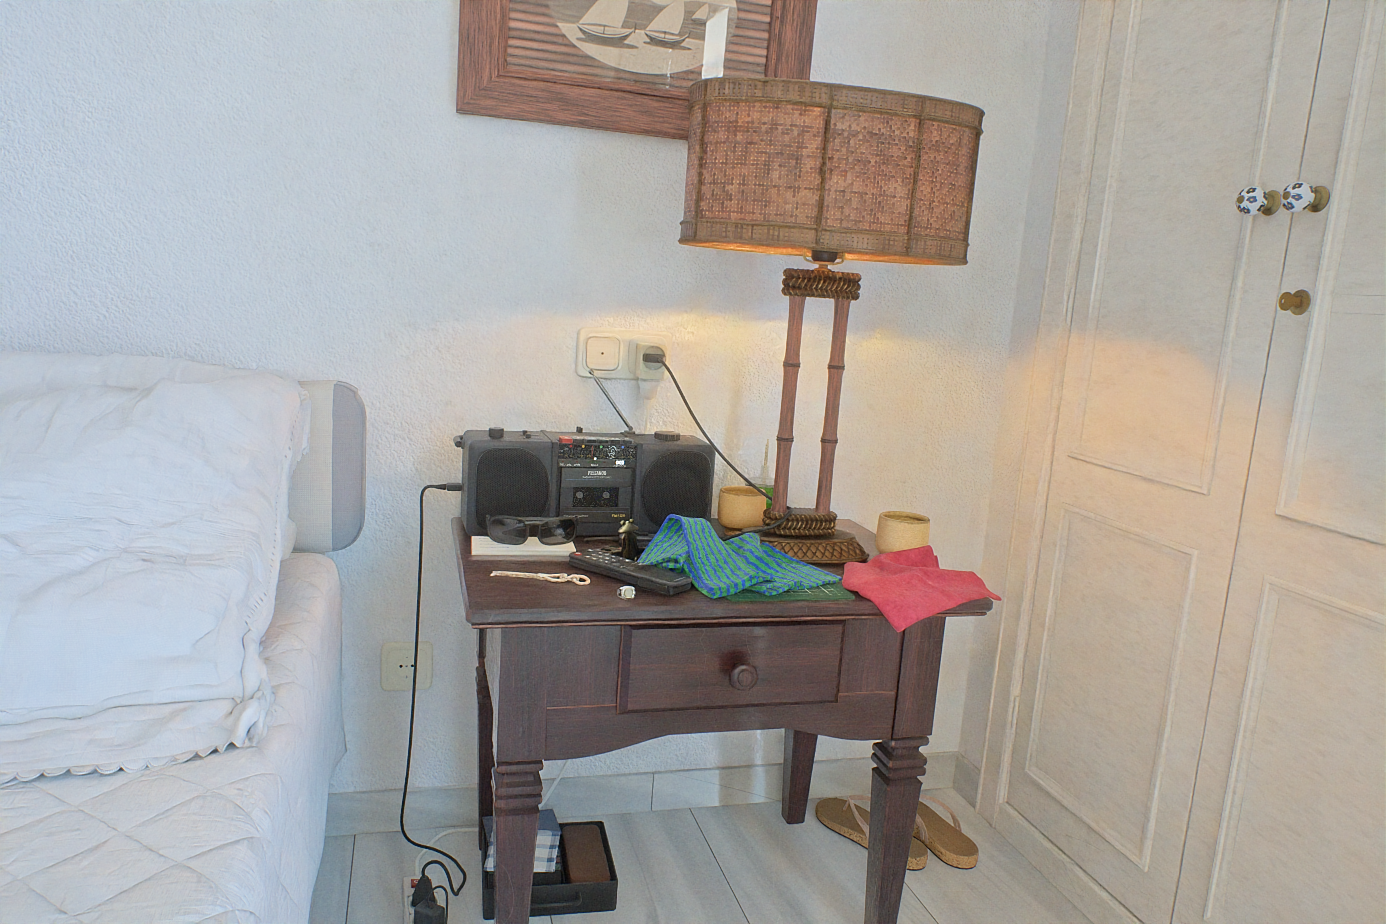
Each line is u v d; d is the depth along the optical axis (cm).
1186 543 142.5
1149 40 151.7
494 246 158.1
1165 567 146.3
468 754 172.8
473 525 147.1
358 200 151.5
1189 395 142.5
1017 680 180.2
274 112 146.2
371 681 165.9
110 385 116.7
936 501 188.4
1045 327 173.5
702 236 134.9
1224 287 136.8
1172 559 145.0
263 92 145.3
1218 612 136.6
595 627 125.9
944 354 183.1
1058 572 169.8
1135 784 151.4
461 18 147.5
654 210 163.8
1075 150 166.6
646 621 122.9
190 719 86.7
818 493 151.1
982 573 193.4
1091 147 163.9
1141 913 149.6
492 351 161.1
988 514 191.9
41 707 86.3
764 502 160.0
